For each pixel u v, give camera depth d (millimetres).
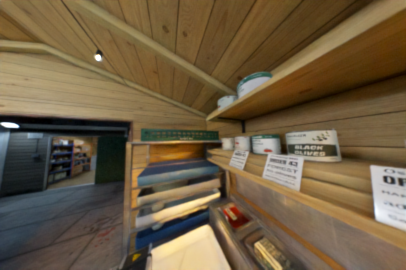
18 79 661
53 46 706
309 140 234
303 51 357
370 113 239
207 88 740
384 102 223
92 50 649
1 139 2103
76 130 2608
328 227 299
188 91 842
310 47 339
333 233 290
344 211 117
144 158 932
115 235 1136
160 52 488
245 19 332
